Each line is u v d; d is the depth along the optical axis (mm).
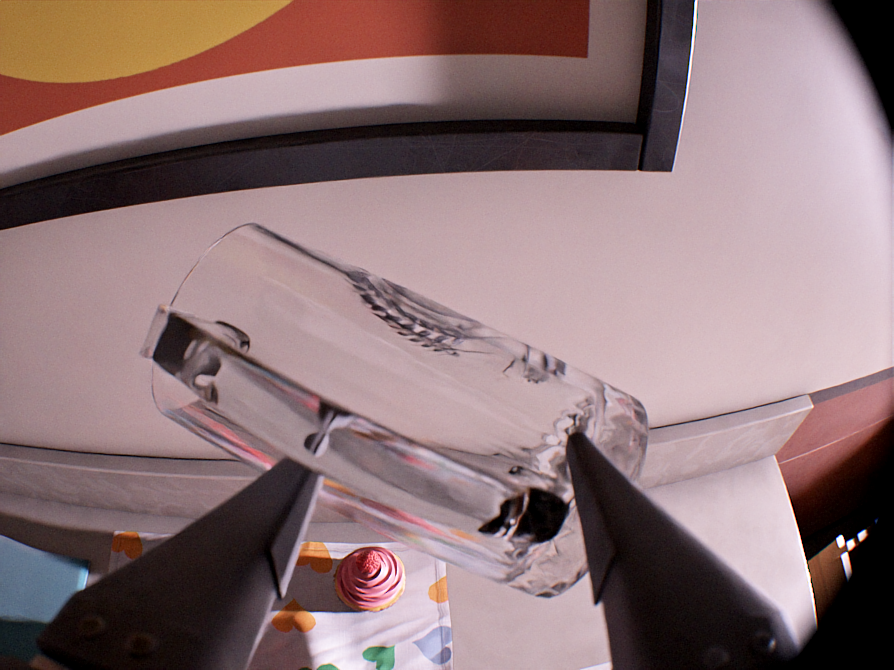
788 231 259
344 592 406
